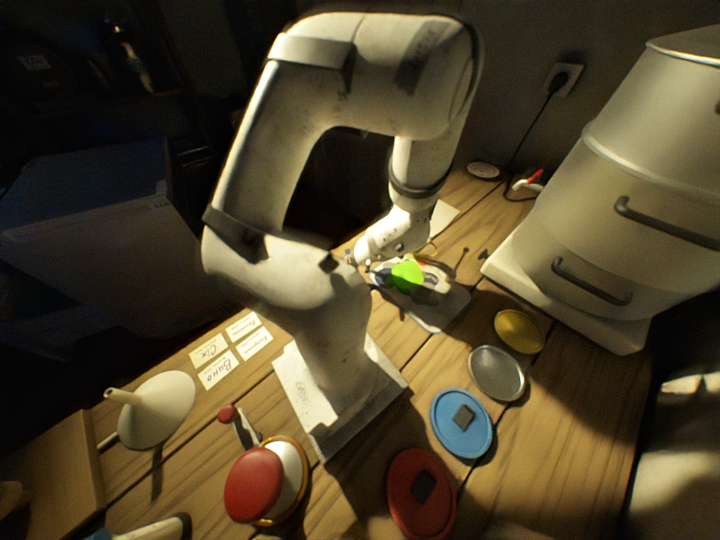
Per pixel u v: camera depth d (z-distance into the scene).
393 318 0.473
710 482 0.259
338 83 0.188
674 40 0.248
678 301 0.333
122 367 1.230
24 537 0.273
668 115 0.240
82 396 1.142
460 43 0.155
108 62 1.475
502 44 0.740
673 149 0.241
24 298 1.027
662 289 0.314
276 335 0.450
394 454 0.335
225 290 0.203
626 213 0.260
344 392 0.306
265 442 0.336
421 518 0.290
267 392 0.386
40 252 0.770
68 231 0.766
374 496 0.307
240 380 0.398
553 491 0.310
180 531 0.276
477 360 0.412
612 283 0.338
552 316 0.456
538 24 0.665
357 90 0.184
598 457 0.333
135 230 0.857
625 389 0.389
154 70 1.436
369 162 1.559
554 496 0.307
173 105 1.792
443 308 0.485
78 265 0.849
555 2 0.624
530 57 0.711
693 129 0.227
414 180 0.302
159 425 0.342
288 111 0.205
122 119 1.653
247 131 0.197
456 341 0.442
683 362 0.387
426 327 0.458
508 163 0.902
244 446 0.312
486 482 0.316
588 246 0.333
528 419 0.362
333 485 0.314
